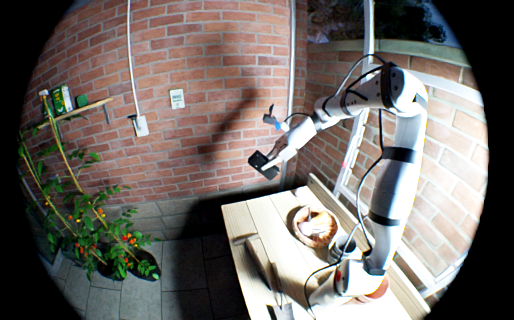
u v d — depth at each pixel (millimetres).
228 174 1291
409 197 192
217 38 800
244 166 1301
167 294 958
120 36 591
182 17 672
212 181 1278
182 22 689
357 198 367
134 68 725
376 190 247
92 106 576
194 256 1351
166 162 1083
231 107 1044
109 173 961
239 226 740
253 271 536
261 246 641
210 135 1096
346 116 405
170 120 956
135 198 1133
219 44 825
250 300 429
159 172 1099
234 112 1067
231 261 1334
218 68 897
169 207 1278
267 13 789
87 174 885
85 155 822
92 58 572
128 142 921
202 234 1568
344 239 513
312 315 357
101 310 584
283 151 558
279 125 549
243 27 804
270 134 1234
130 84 760
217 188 1327
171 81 845
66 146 719
